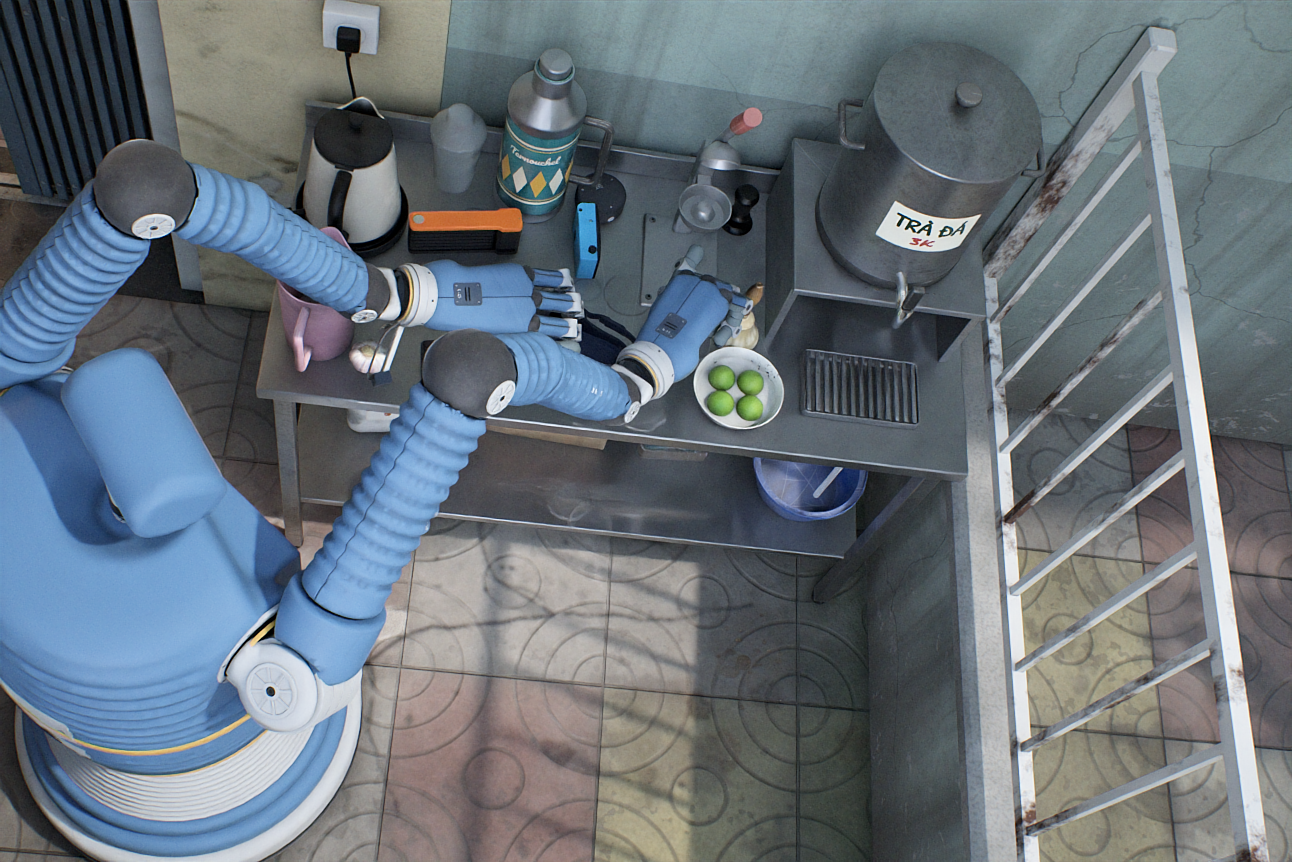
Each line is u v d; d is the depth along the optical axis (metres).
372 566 1.722
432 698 2.813
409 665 2.832
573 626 2.930
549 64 2.155
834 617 3.047
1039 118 2.115
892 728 2.825
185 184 1.619
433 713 2.800
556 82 2.168
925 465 2.390
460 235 2.352
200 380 3.009
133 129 2.938
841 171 2.219
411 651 2.845
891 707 2.845
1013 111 2.096
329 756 2.555
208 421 2.973
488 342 1.683
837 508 2.807
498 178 2.404
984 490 2.669
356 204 2.250
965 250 2.300
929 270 2.266
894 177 2.091
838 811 2.867
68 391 1.650
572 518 2.793
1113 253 2.248
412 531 1.719
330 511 2.939
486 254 2.407
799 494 2.906
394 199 2.309
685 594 3.006
